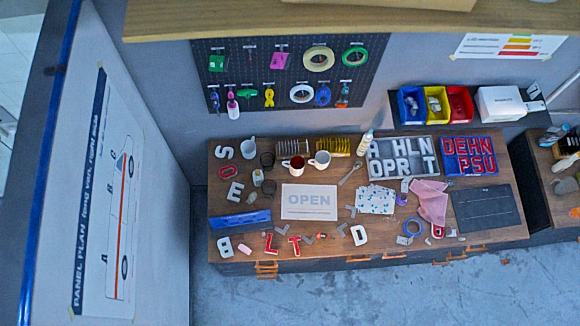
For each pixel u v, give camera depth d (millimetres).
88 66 1283
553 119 2343
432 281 2922
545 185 2284
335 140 2277
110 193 1442
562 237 2698
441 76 1867
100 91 1382
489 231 2158
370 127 2339
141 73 1727
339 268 2795
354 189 2251
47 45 1125
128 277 1572
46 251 967
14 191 952
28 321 765
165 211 2269
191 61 1674
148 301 1819
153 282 1928
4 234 910
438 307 2848
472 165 2299
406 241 2136
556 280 2908
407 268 2960
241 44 1568
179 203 2665
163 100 1945
